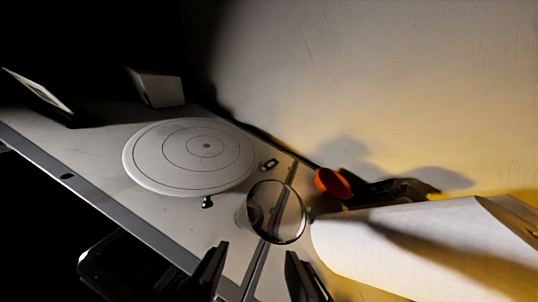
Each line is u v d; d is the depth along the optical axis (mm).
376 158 349
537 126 198
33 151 189
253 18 265
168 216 190
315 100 319
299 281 63
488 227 95
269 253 201
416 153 297
